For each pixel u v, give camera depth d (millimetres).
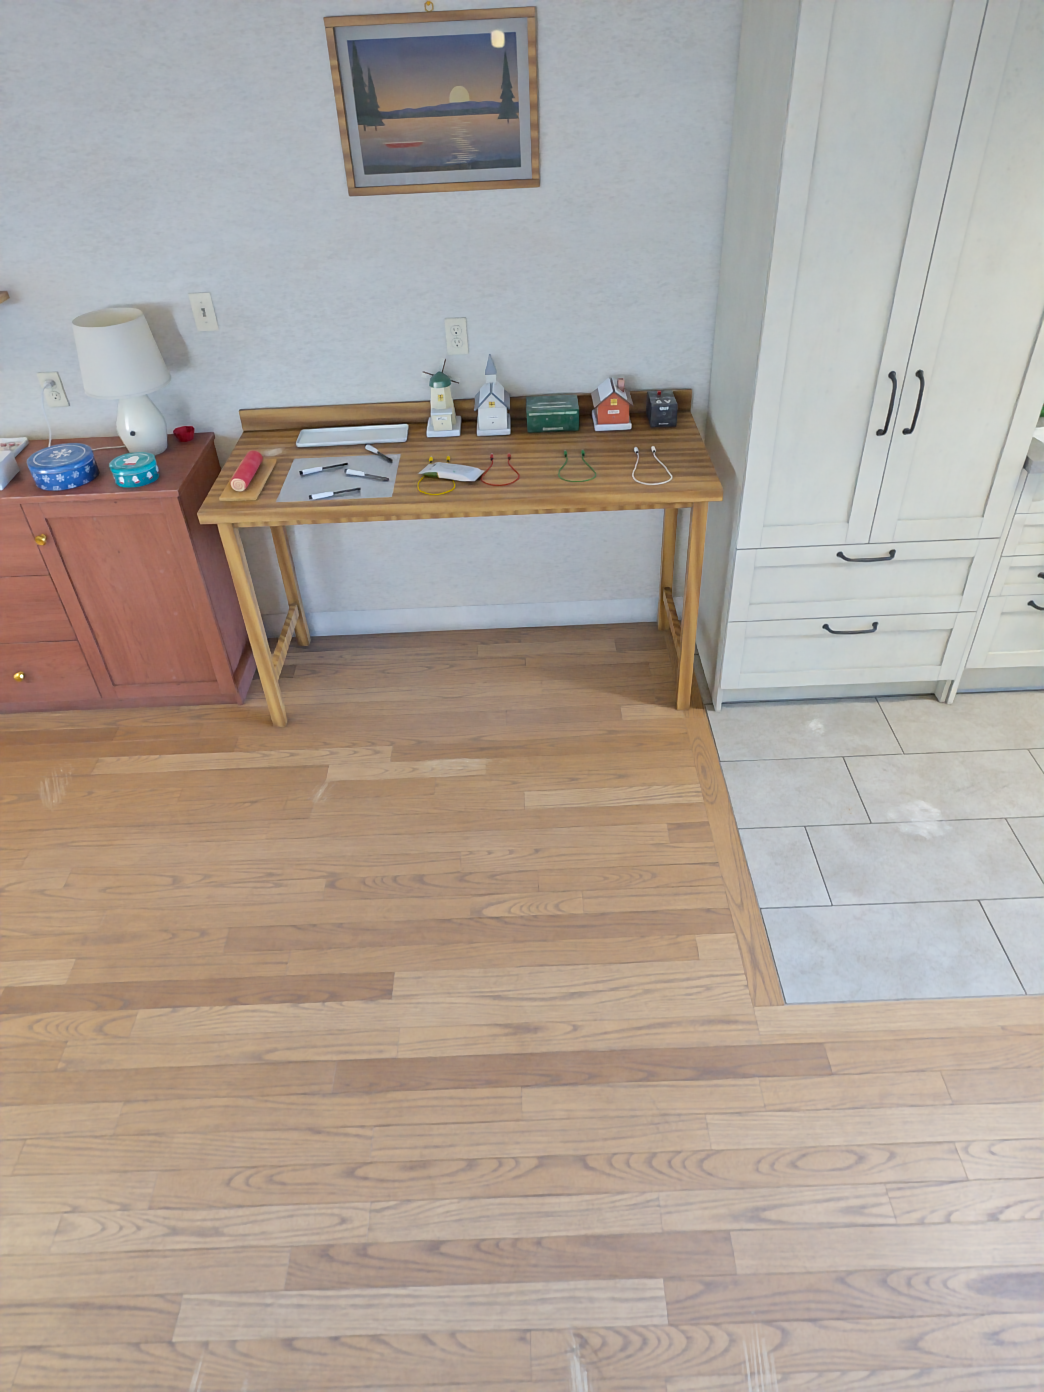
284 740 3174
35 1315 1826
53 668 3194
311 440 3016
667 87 2545
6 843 2843
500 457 2861
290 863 2732
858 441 2575
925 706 3179
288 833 2828
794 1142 2031
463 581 3531
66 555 2926
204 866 2736
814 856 2673
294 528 3377
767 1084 2138
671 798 2880
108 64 2491
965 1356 1711
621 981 2370
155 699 3329
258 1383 1722
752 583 2862
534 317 2924
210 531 3072
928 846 2684
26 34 2446
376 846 2771
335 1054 2242
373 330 2940
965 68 2027
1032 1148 2001
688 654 3064
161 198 2695
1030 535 2781
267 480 2798
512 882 2641
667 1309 1790
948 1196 1931
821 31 1981
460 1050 2237
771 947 2433
